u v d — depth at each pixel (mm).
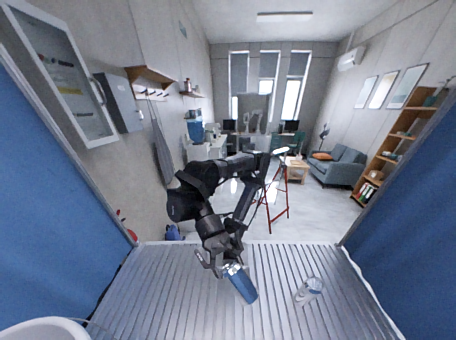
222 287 583
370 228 561
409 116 1872
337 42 3359
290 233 2157
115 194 981
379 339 431
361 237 609
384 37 2244
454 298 316
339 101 3502
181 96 1970
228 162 344
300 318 491
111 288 586
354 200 2911
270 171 4116
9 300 305
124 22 894
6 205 292
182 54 1893
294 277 607
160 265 665
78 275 472
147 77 1169
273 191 3155
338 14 2361
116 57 865
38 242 356
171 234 1609
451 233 323
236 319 498
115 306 532
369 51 2551
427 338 368
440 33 1555
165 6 1371
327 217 2453
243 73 3998
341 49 3302
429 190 364
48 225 374
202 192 312
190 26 2117
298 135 4417
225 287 596
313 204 2764
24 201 322
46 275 375
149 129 1303
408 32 1889
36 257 355
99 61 757
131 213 1163
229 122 4823
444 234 337
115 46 848
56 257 402
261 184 472
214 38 3256
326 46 3430
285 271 630
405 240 427
